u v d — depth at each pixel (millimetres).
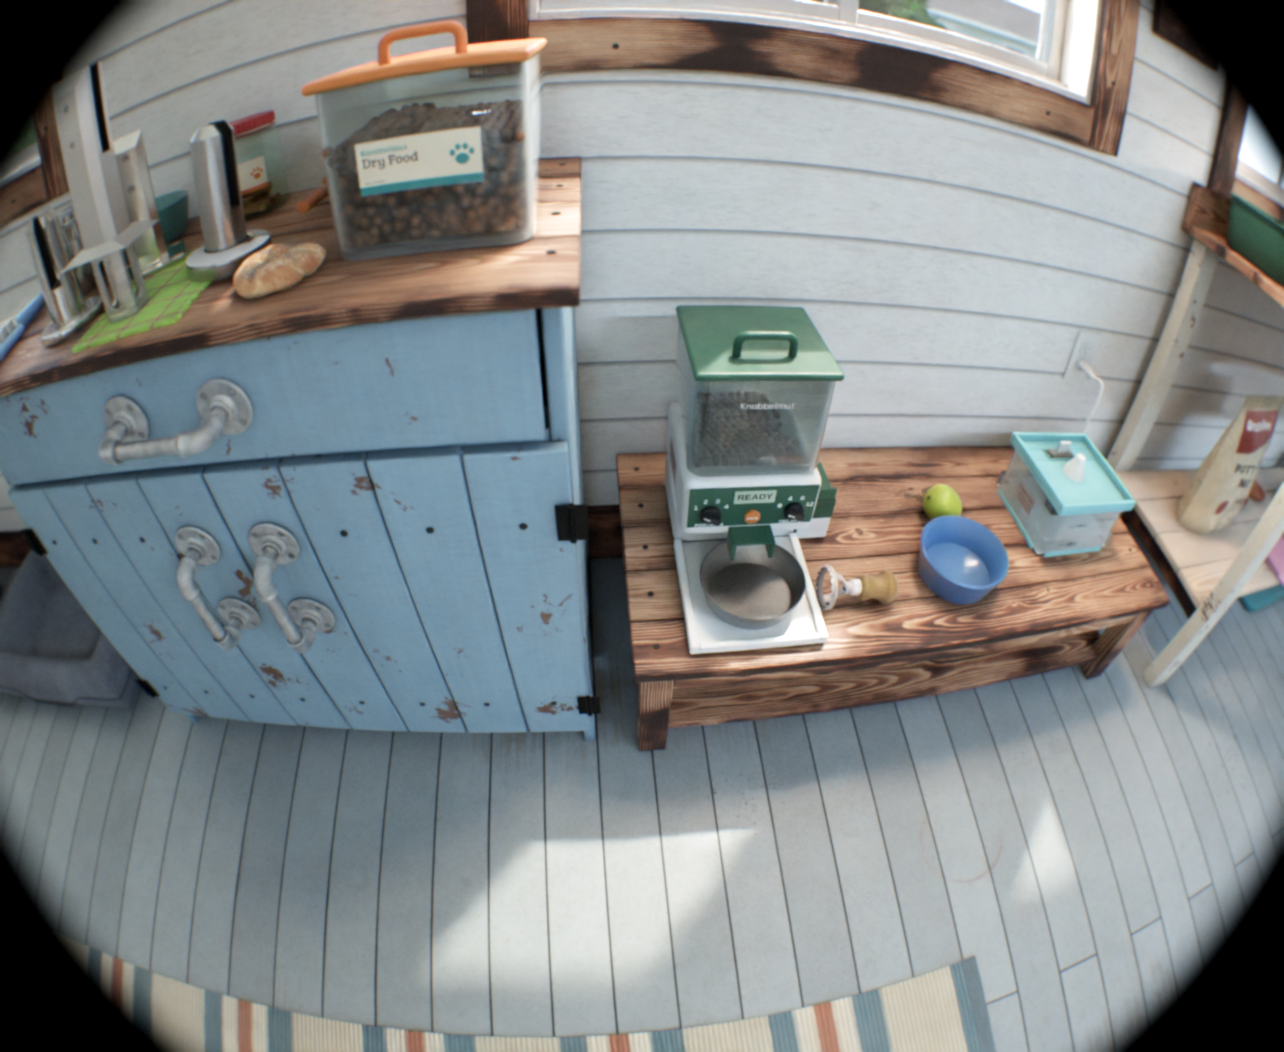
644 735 997
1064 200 850
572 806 962
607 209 865
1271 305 961
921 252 931
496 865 880
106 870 728
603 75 724
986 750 1012
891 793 968
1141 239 887
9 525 1131
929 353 1069
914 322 1023
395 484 613
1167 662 1015
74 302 485
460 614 759
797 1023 687
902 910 813
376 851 875
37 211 653
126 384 487
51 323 496
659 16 655
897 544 1016
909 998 695
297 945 730
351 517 638
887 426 1179
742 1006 717
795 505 877
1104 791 914
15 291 738
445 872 863
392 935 773
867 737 1050
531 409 568
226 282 529
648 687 893
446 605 746
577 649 824
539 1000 721
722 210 877
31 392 464
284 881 808
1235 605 1213
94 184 380
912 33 733
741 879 872
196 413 525
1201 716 993
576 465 799
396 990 706
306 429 556
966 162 817
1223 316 996
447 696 890
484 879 861
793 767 1014
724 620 883
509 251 532
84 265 555
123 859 756
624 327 1004
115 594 698
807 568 979
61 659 978
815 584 938
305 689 868
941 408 1156
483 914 817
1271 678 1026
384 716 927
